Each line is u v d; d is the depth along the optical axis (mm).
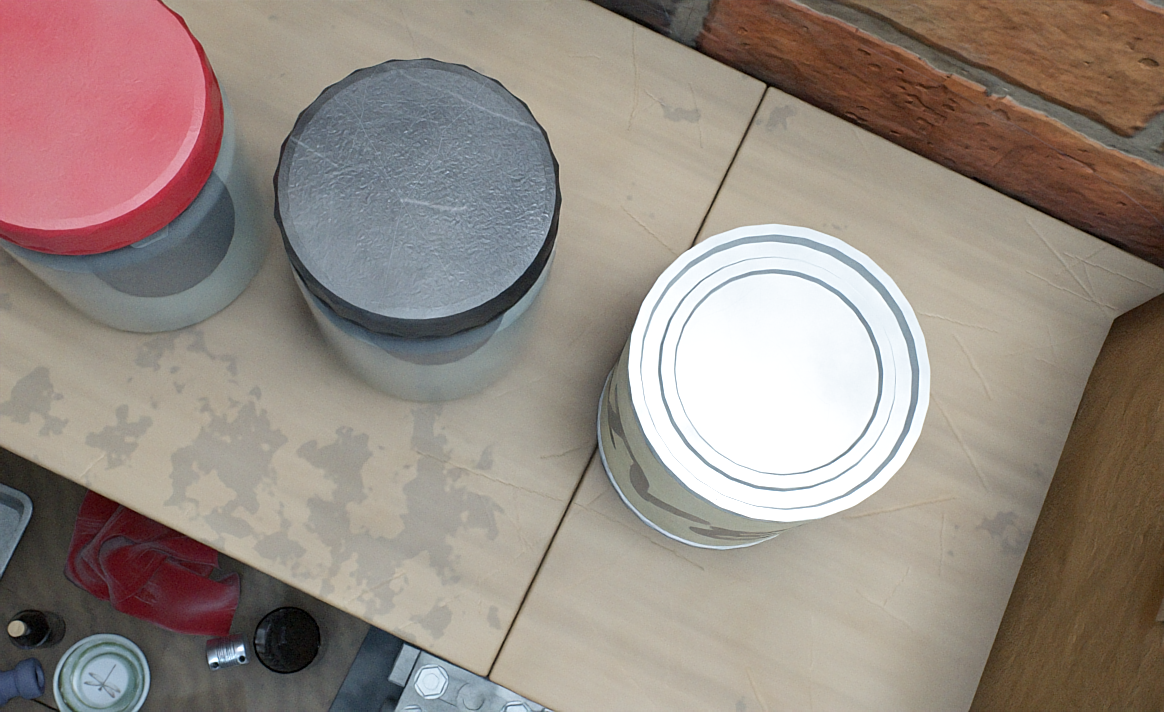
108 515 1424
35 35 360
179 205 367
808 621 452
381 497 449
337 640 1420
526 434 458
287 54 482
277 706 1400
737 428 366
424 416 457
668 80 493
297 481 448
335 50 484
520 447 457
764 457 365
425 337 365
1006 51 416
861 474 367
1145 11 370
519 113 367
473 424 457
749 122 493
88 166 353
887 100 474
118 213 351
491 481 453
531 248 358
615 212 479
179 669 1400
